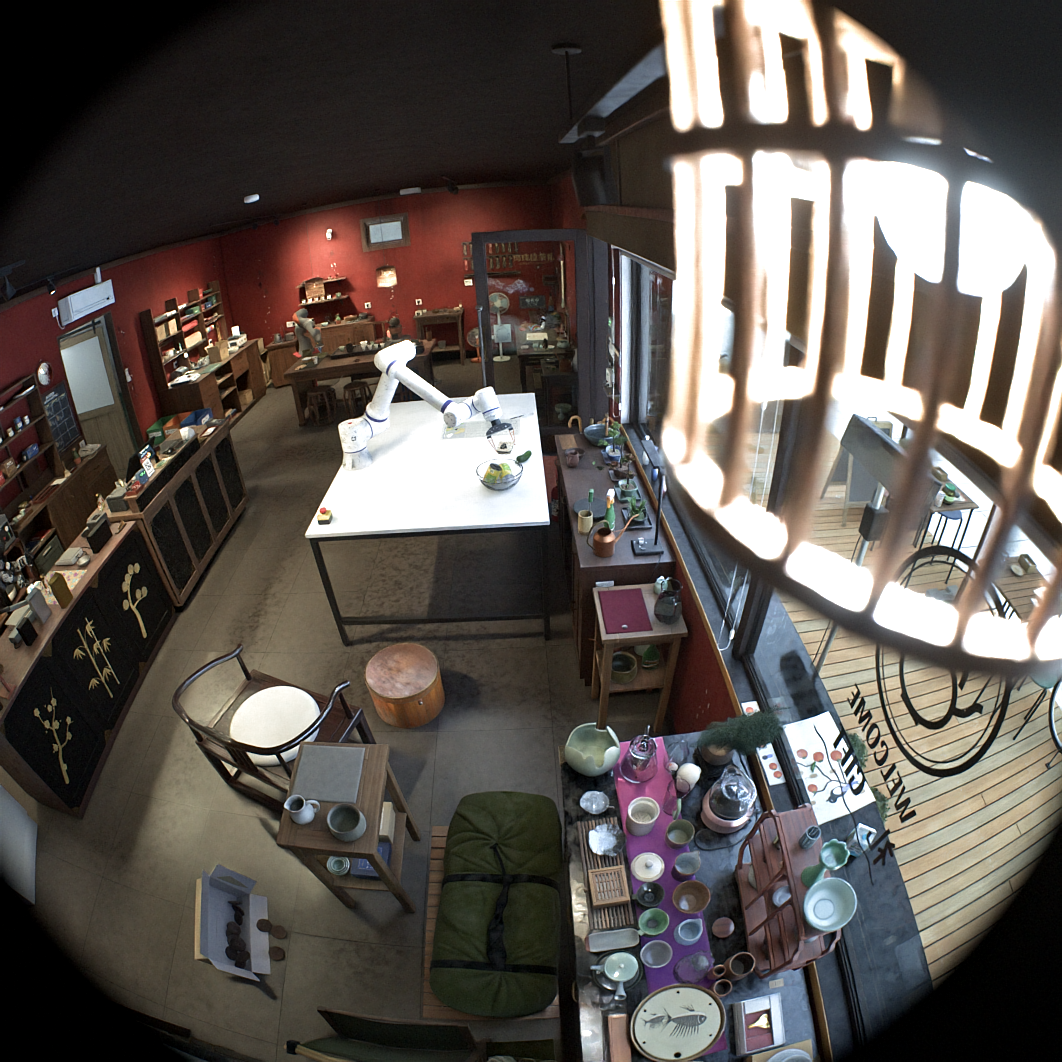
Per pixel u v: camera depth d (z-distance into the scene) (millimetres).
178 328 5941
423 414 4155
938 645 95
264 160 1679
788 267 808
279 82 749
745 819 1348
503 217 7098
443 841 1841
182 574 3639
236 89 705
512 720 2832
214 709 2889
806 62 149
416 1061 1009
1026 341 152
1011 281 317
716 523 141
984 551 83
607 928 1176
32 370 3456
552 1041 1206
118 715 2686
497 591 3720
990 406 398
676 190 136
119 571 2911
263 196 3192
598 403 5100
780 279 209
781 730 1410
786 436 1411
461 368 7899
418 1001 1575
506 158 3266
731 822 1342
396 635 3412
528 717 2843
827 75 60
